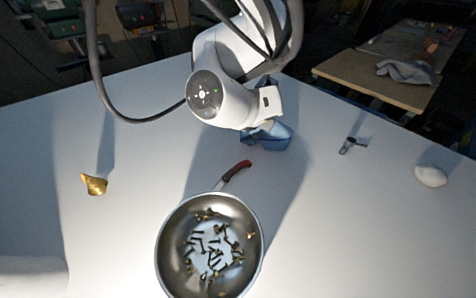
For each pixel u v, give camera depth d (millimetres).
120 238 403
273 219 437
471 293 350
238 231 403
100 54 1270
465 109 2177
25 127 633
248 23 242
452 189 501
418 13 2889
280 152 579
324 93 817
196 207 409
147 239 402
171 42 1908
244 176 516
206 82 247
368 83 843
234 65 280
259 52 229
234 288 323
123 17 1256
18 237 400
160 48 1544
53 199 460
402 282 359
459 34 1362
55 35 1108
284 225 428
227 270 358
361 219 441
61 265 358
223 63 281
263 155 569
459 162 565
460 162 566
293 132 619
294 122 678
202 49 277
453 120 1699
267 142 585
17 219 426
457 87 2523
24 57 1234
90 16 132
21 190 475
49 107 711
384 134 644
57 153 559
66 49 1393
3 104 1329
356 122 685
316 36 3842
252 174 521
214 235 401
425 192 493
